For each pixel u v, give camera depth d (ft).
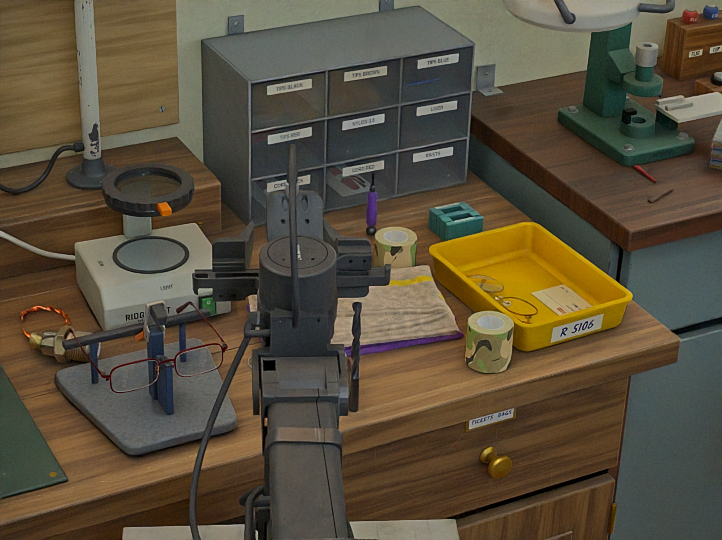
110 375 5.420
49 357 5.978
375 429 5.700
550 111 7.536
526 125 7.394
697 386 7.246
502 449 6.210
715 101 7.311
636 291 6.794
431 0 7.395
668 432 7.296
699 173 7.015
